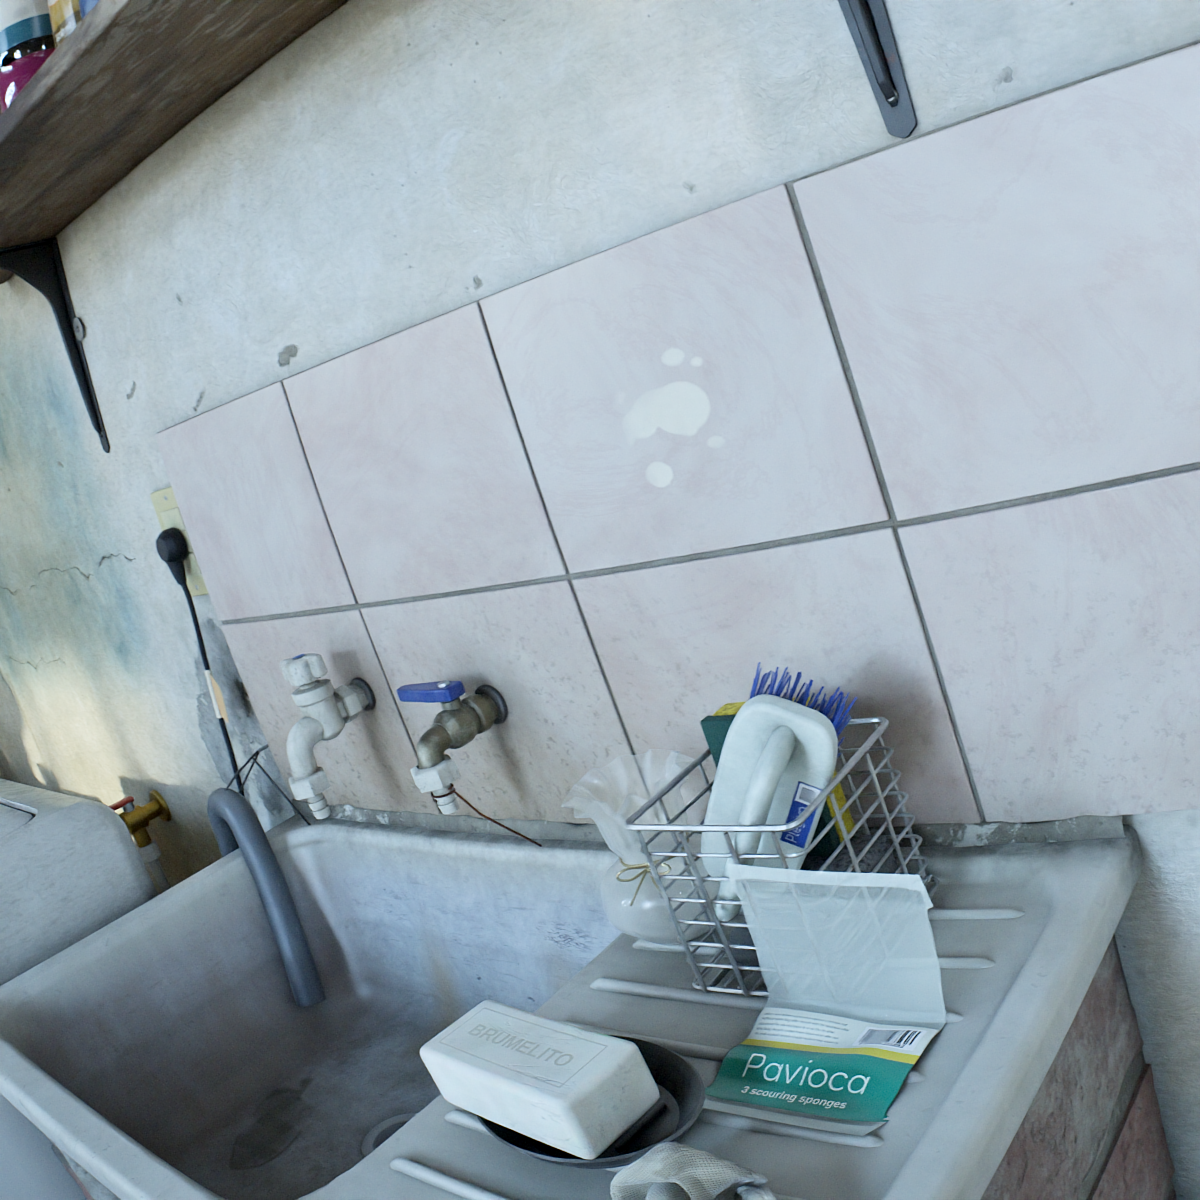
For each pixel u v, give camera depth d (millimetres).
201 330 1004
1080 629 626
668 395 730
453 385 825
